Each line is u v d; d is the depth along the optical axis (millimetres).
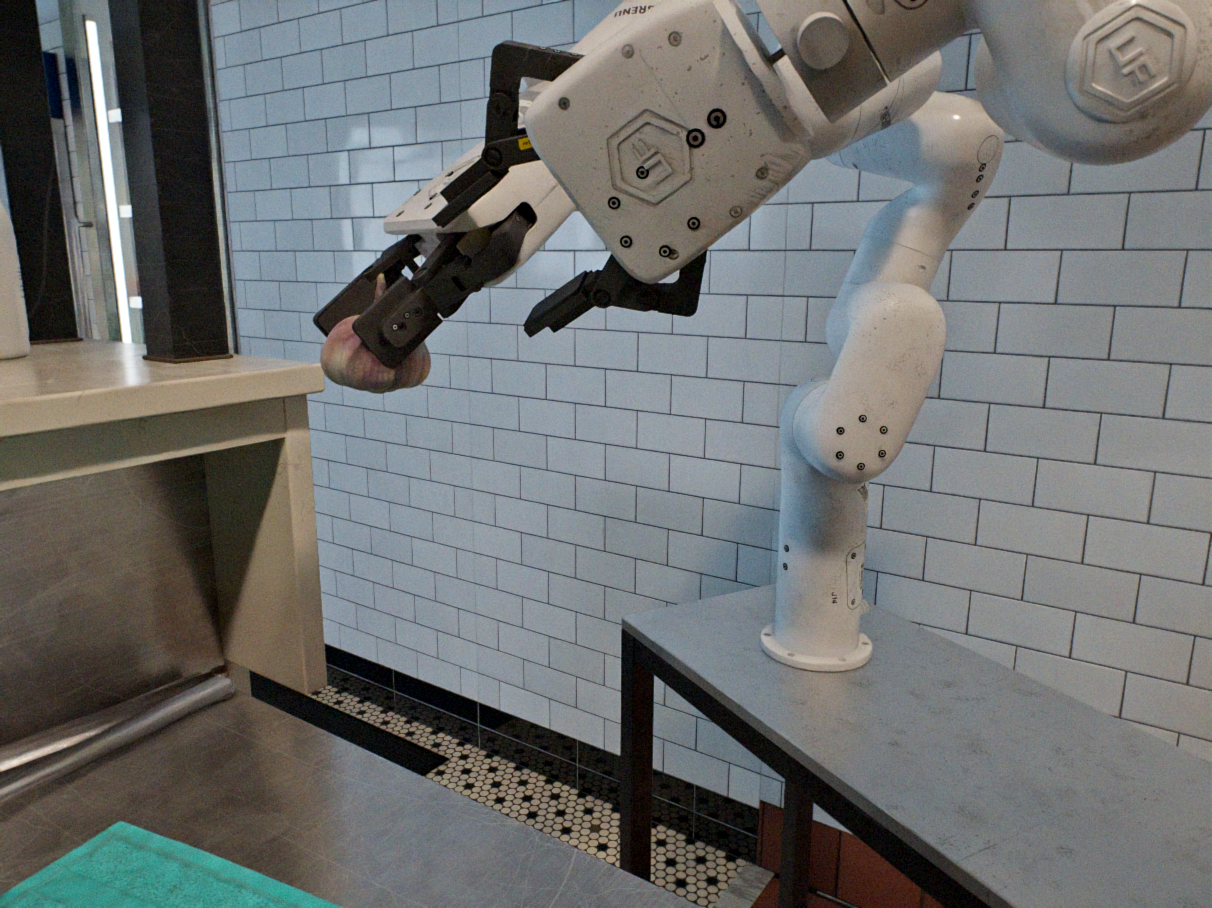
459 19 1822
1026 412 1339
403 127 1966
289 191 2228
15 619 568
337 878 446
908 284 828
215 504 665
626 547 1819
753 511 1636
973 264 1344
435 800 510
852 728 830
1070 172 1252
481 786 2037
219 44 2282
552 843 473
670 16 357
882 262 877
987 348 1354
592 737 1969
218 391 537
